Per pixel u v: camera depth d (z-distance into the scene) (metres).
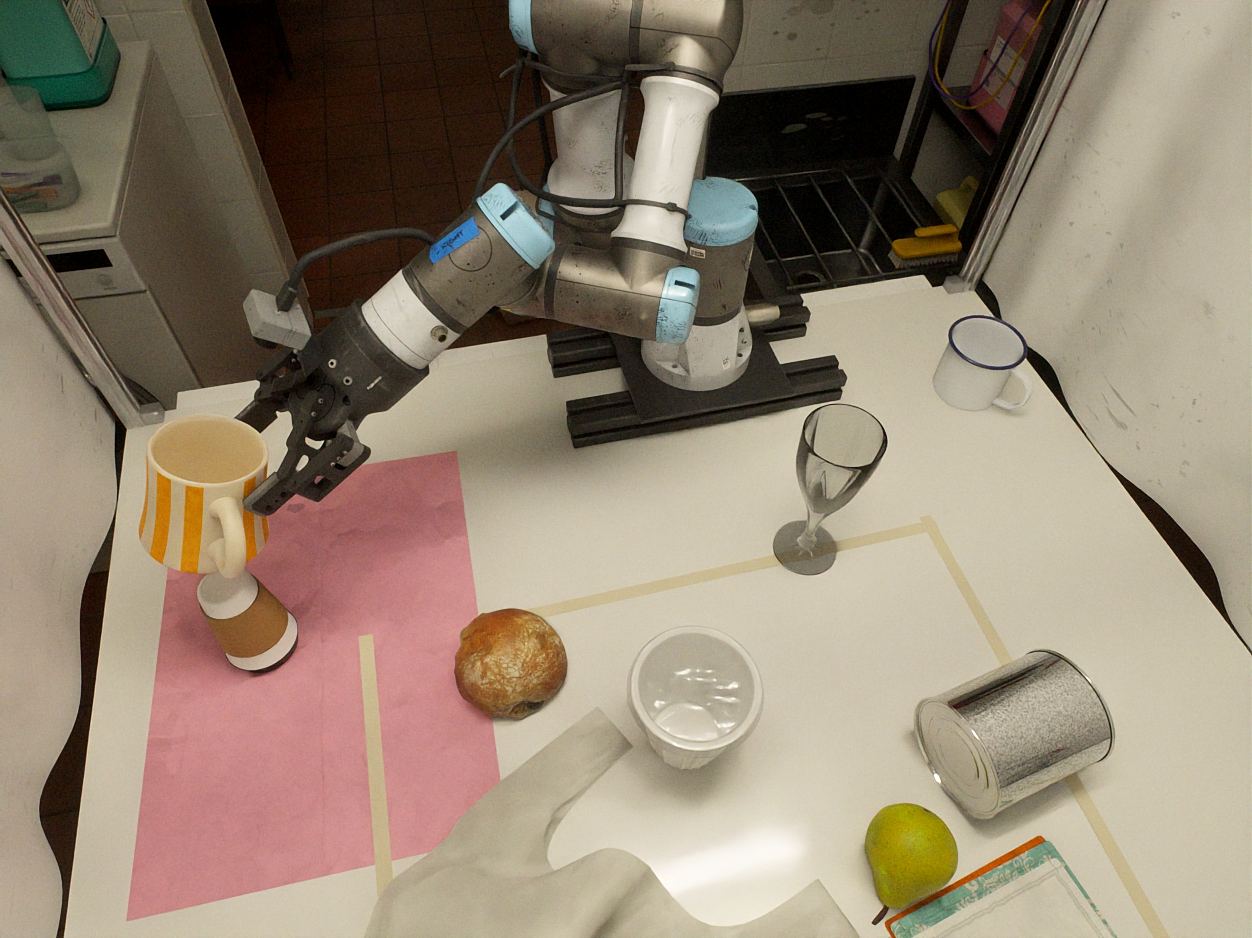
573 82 0.694
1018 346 0.987
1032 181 1.034
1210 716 0.790
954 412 1.013
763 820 0.721
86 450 0.854
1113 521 0.923
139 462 0.931
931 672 0.808
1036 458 0.974
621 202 0.676
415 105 3.006
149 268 1.332
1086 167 0.925
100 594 1.795
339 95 3.030
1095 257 0.959
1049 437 0.994
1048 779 0.682
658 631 0.826
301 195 2.665
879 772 0.749
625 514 0.909
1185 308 0.835
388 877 0.684
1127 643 0.833
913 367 1.058
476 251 0.591
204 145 1.755
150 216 1.376
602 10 0.638
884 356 1.068
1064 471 0.963
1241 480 0.838
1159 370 0.879
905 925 0.672
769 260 2.222
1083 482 0.954
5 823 0.641
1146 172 0.871
